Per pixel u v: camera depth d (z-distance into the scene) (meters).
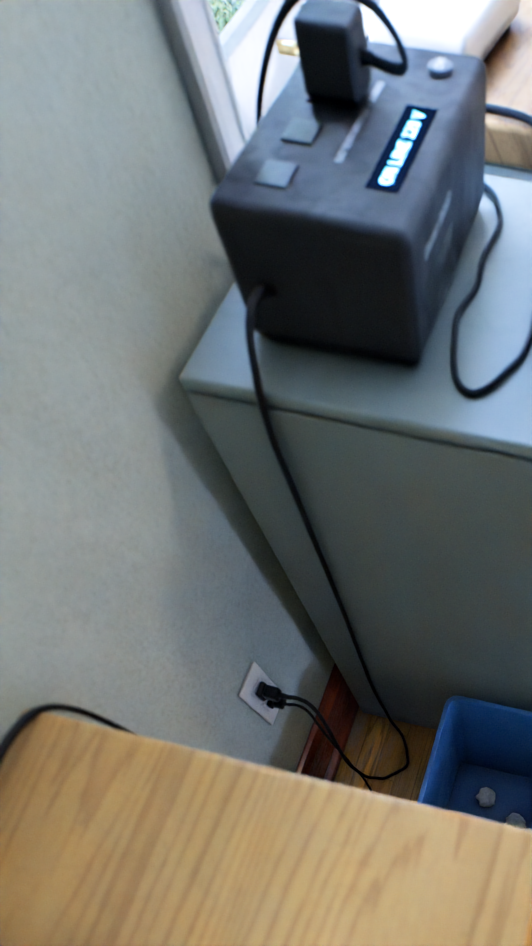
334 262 0.332
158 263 0.393
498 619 0.604
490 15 0.463
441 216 0.356
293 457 0.437
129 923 0.286
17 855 0.297
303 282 0.348
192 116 0.392
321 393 0.384
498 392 0.387
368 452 0.412
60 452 0.352
